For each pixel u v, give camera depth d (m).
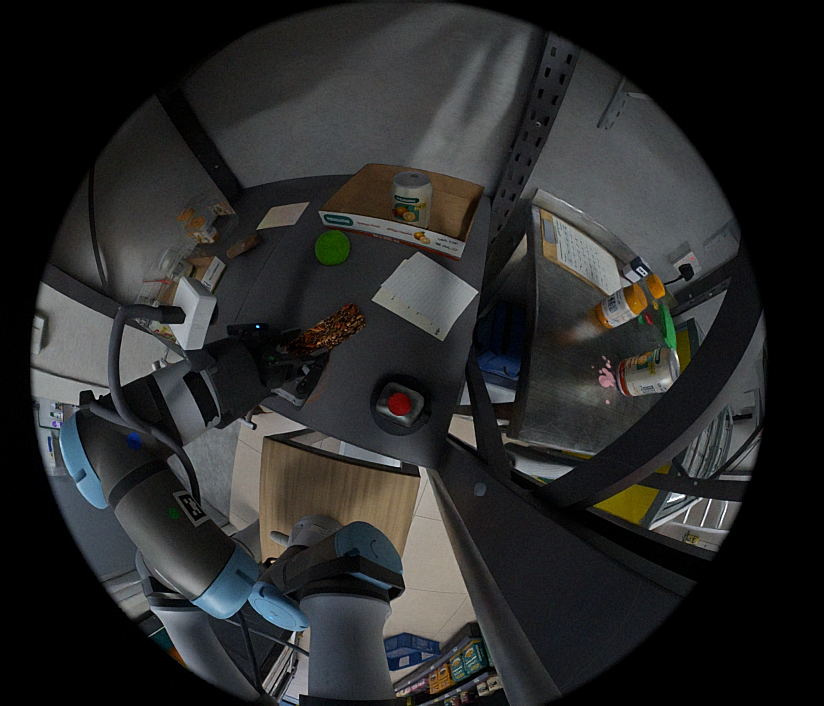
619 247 0.251
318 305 0.313
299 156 0.337
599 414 0.218
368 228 0.318
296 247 0.341
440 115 0.201
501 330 0.606
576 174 0.201
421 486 0.982
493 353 0.600
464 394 0.774
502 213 0.362
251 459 1.017
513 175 0.257
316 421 0.279
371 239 0.337
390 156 0.333
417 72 0.105
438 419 0.276
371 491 0.321
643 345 0.236
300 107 0.181
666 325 0.229
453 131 0.233
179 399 0.088
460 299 0.307
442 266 0.321
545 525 0.054
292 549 0.213
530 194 0.315
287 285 0.324
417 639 0.653
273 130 0.233
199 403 0.103
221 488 0.970
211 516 0.826
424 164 0.339
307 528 0.268
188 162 0.188
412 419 0.230
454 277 0.316
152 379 0.075
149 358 0.352
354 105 0.194
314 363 0.239
